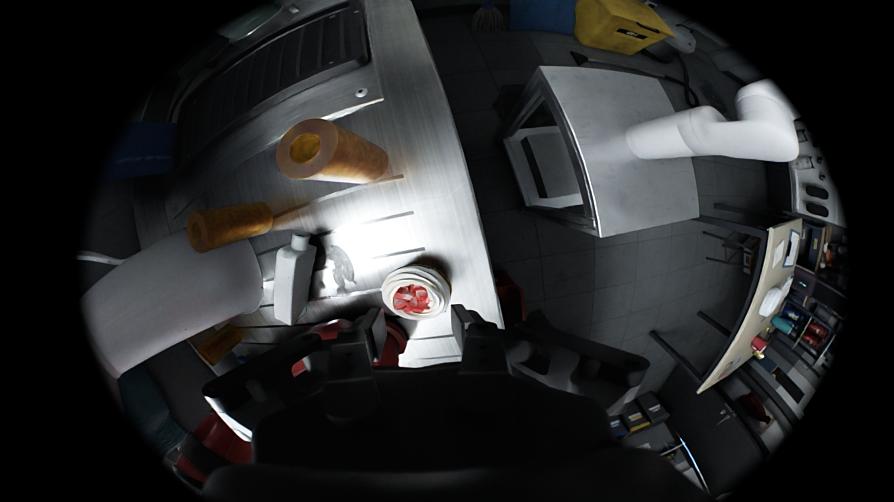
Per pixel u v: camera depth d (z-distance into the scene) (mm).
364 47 115
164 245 117
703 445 716
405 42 128
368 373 51
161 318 95
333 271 246
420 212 221
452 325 136
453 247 236
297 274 206
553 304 1253
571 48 595
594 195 363
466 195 214
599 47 544
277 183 201
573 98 282
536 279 1188
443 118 180
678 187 341
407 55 139
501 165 952
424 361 305
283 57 105
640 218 377
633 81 239
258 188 201
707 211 977
